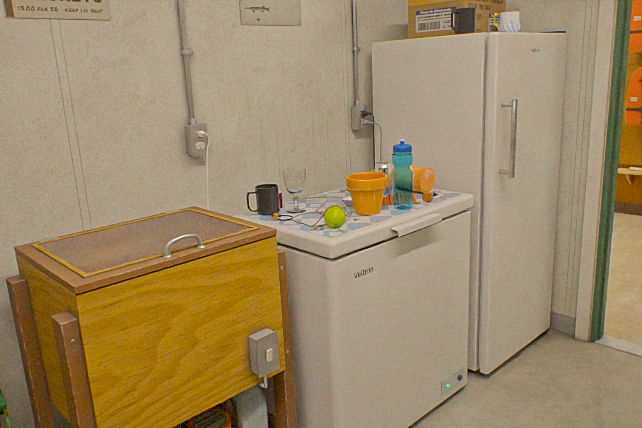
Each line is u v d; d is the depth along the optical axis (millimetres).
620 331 2783
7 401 1701
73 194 1745
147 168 1903
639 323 2856
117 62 1778
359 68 2545
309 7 2289
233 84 2091
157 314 1394
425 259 1987
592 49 2418
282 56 2230
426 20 2378
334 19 2394
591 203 2543
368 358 1843
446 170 2321
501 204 2246
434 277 2045
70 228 1754
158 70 1877
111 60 1764
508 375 2442
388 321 1889
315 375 1824
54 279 1337
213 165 2084
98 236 1619
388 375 1937
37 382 1593
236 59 2084
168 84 1910
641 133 4587
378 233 1775
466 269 2194
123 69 1795
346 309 1729
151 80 1866
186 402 1495
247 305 1591
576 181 2586
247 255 1564
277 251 1668
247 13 2081
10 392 1703
